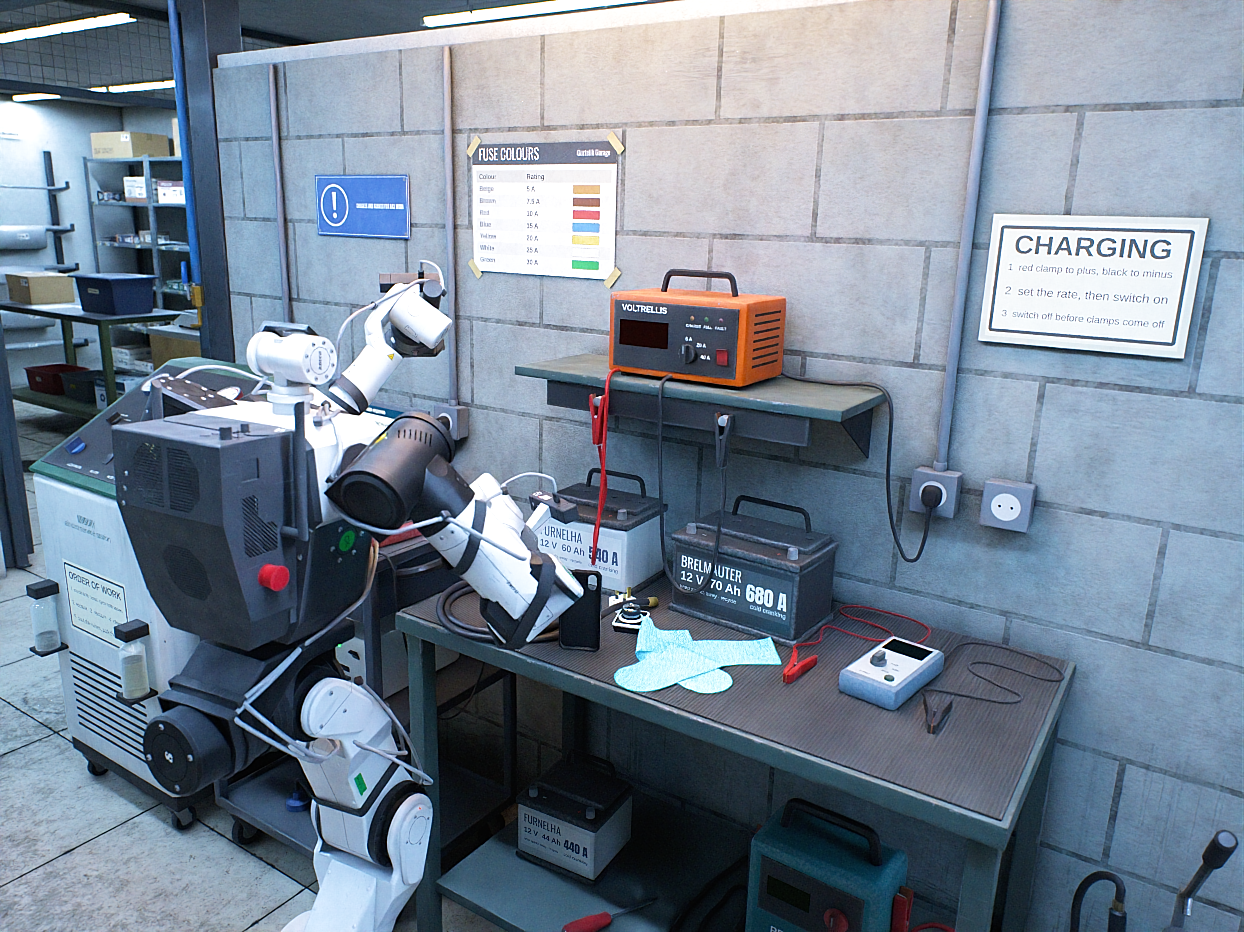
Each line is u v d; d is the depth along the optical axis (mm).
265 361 1297
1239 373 1476
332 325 2650
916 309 1735
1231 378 1483
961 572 1786
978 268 1661
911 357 1758
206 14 2681
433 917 1996
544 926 1864
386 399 2586
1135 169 1499
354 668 2105
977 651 1711
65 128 8338
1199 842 1646
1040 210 1587
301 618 1257
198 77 2747
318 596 1274
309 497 1207
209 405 1372
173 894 2237
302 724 1333
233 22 2753
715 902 1942
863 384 1772
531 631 1302
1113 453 1599
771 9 1795
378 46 2371
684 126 1923
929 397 1754
